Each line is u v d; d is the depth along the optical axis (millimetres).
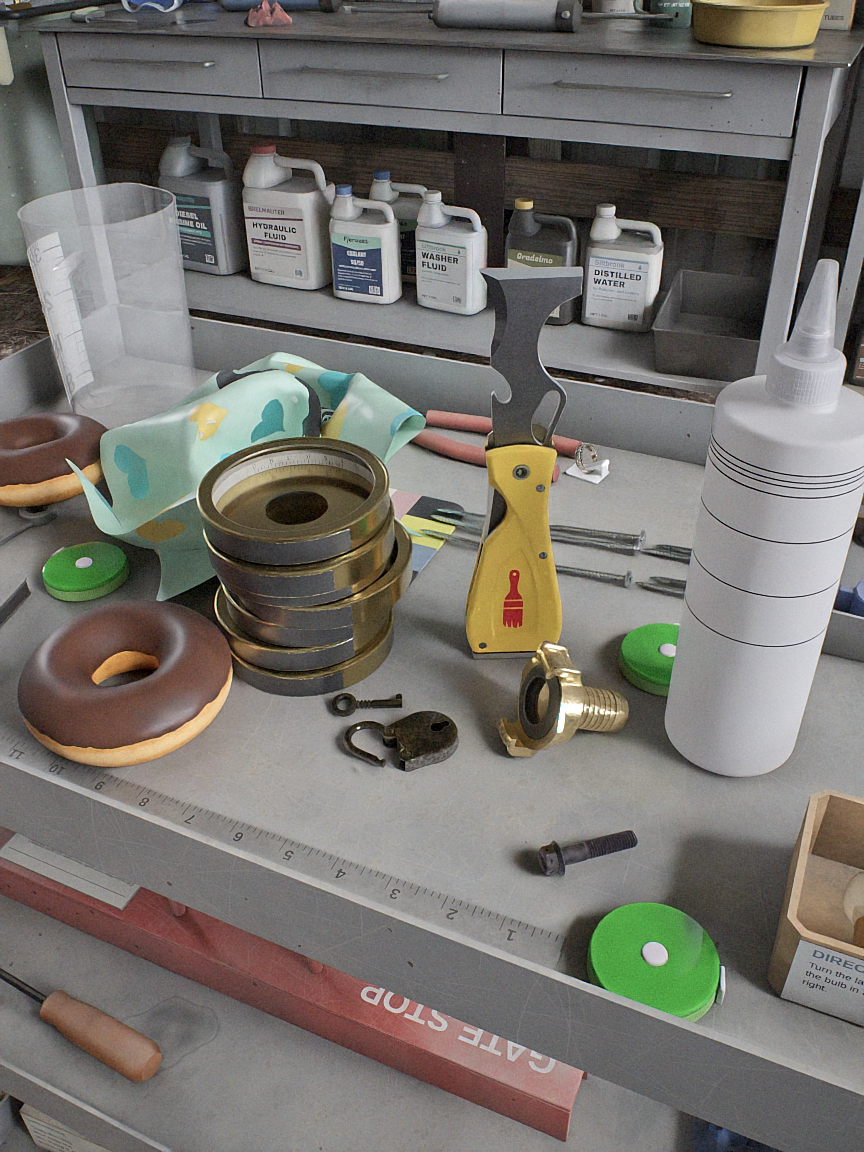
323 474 510
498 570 498
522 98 1986
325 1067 694
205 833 435
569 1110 625
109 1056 679
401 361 761
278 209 2634
